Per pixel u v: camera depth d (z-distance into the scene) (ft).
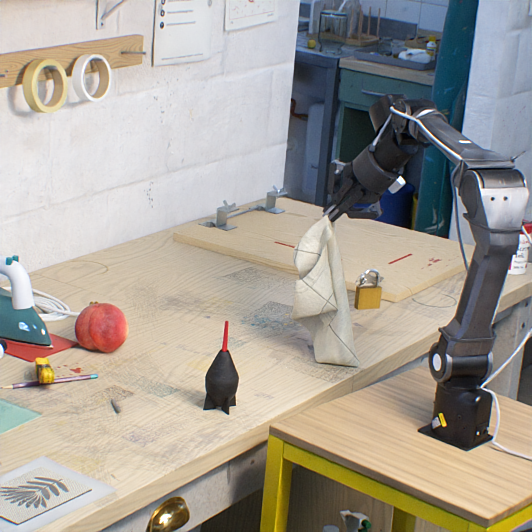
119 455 7.658
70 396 8.303
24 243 10.136
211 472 8.047
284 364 9.016
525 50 15.364
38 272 10.212
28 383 8.370
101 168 10.618
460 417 7.891
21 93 9.756
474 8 15.501
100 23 10.199
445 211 16.230
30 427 7.882
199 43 11.197
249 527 11.274
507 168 7.681
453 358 7.822
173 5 10.840
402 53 18.310
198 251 10.947
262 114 12.180
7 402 8.156
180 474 7.618
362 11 19.423
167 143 11.207
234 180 12.081
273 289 10.293
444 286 10.668
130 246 10.922
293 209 11.979
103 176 10.661
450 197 16.195
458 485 7.474
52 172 10.190
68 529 6.930
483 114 15.241
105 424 7.997
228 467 8.183
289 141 21.366
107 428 7.951
